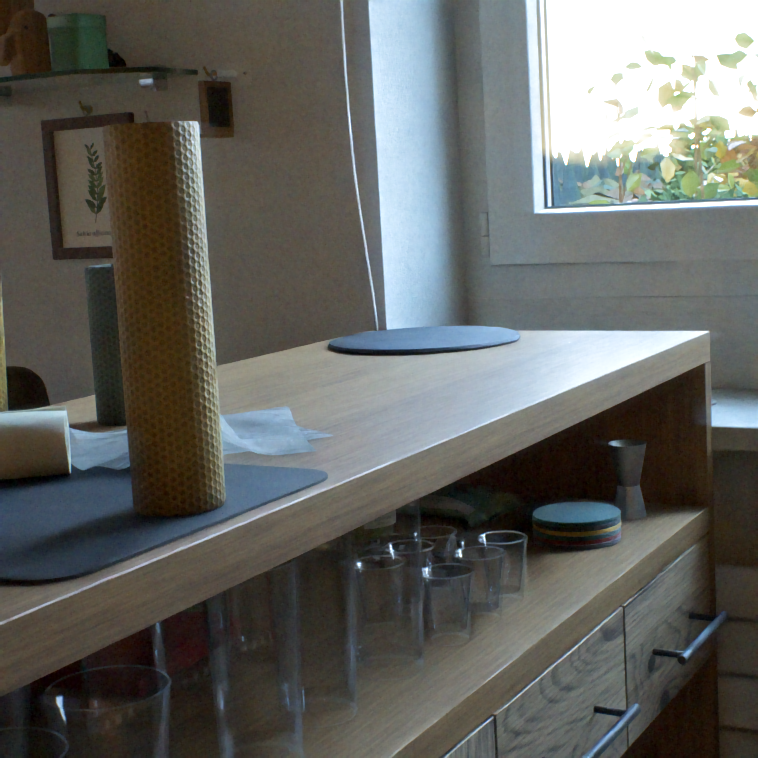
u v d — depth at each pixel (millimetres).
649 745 1716
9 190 2166
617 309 1971
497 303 2061
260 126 1922
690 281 1913
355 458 982
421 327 1767
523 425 1159
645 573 1440
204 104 1882
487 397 1222
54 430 947
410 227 1924
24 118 2130
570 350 1516
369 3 1814
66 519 832
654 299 1942
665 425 1645
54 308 2157
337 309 1905
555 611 1273
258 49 1906
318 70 1864
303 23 1865
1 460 941
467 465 1067
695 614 1570
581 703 1288
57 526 815
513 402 1187
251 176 1942
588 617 1299
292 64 1883
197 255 815
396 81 1881
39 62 1930
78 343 2143
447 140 2017
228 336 2002
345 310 1899
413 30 1920
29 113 2123
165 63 1985
